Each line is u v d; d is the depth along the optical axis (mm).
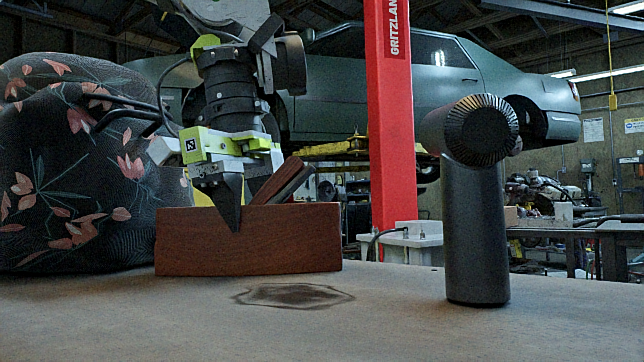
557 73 5640
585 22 3550
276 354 204
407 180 2827
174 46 7331
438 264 1674
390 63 2829
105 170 467
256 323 257
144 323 265
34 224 441
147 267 502
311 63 3350
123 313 291
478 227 276
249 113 443
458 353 197
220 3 433
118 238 472
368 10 2906
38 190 430
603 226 1343
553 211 3364
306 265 426
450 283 288
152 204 531
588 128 7551
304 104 3284
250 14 438
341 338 224
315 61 3372
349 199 10921
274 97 3397
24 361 206
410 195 2829
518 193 2785
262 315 274
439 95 3756
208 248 425
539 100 4220
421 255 1580
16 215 432
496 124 262
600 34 7554
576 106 4503
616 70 6210
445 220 294
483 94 269
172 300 326
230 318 270
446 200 293
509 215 1528
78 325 266
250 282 387
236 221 413
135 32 6676
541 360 186
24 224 438
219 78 437
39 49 5620
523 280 355
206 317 274
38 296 358
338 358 196
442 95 3768
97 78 495
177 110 2951
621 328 225
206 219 427
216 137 399
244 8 437
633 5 4169
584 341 207
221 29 452
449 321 247
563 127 4344
